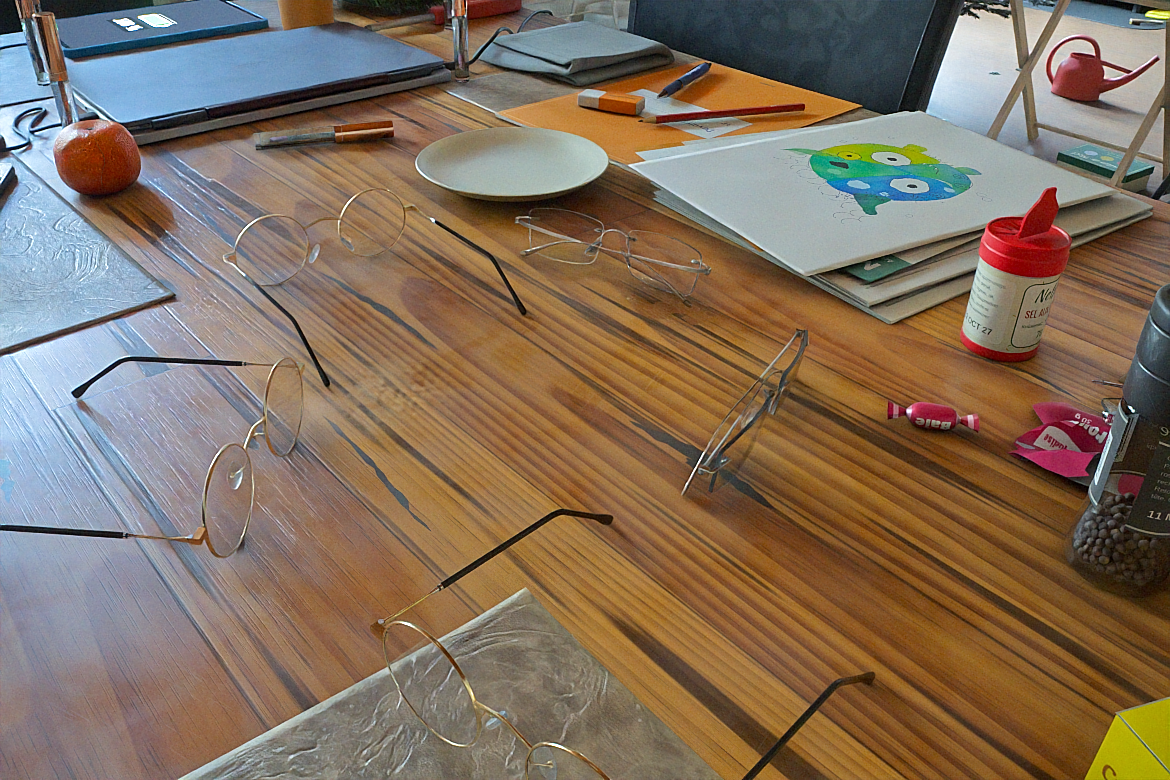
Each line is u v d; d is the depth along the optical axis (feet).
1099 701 1.223
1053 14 9.645
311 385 1.792
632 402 1.764
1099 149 9.725
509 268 2.200
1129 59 13.623
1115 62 13.462
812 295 2.119
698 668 1.261
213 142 2.854
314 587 1.368
